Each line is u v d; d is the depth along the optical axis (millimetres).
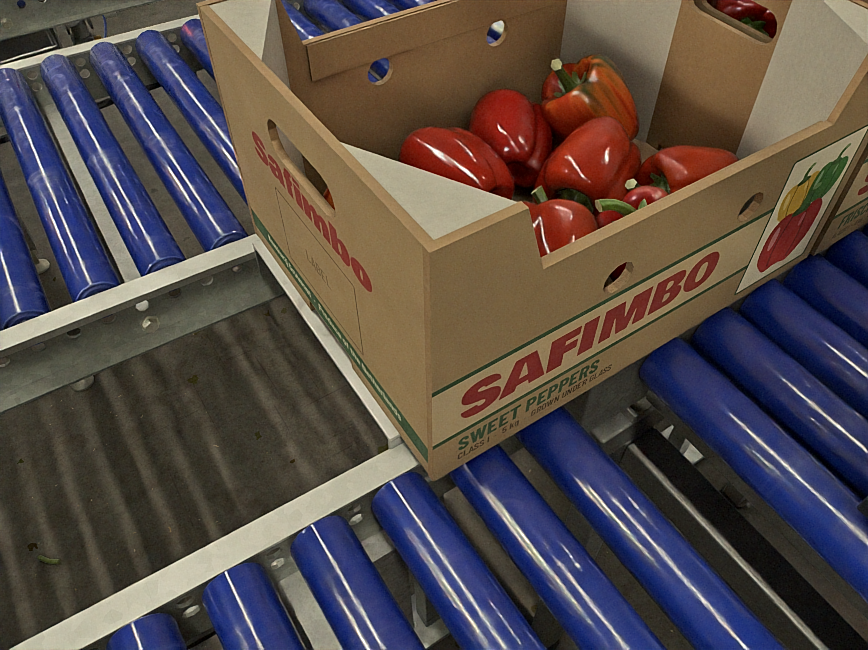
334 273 463
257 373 1640
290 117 401
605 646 414
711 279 519
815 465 495
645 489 677
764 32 606
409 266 339
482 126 631
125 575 1324
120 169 708
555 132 659
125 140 2259
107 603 426
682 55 629
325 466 1480
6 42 1162
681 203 413
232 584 428
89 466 1478
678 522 650
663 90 667
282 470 1473
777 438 509
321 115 586
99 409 1574
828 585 1304
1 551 1352
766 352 562
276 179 489
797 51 517
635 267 434
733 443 520
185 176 701
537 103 667
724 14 594
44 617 1269
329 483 487
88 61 902
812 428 528
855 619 1261
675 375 554
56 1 1084
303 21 937
